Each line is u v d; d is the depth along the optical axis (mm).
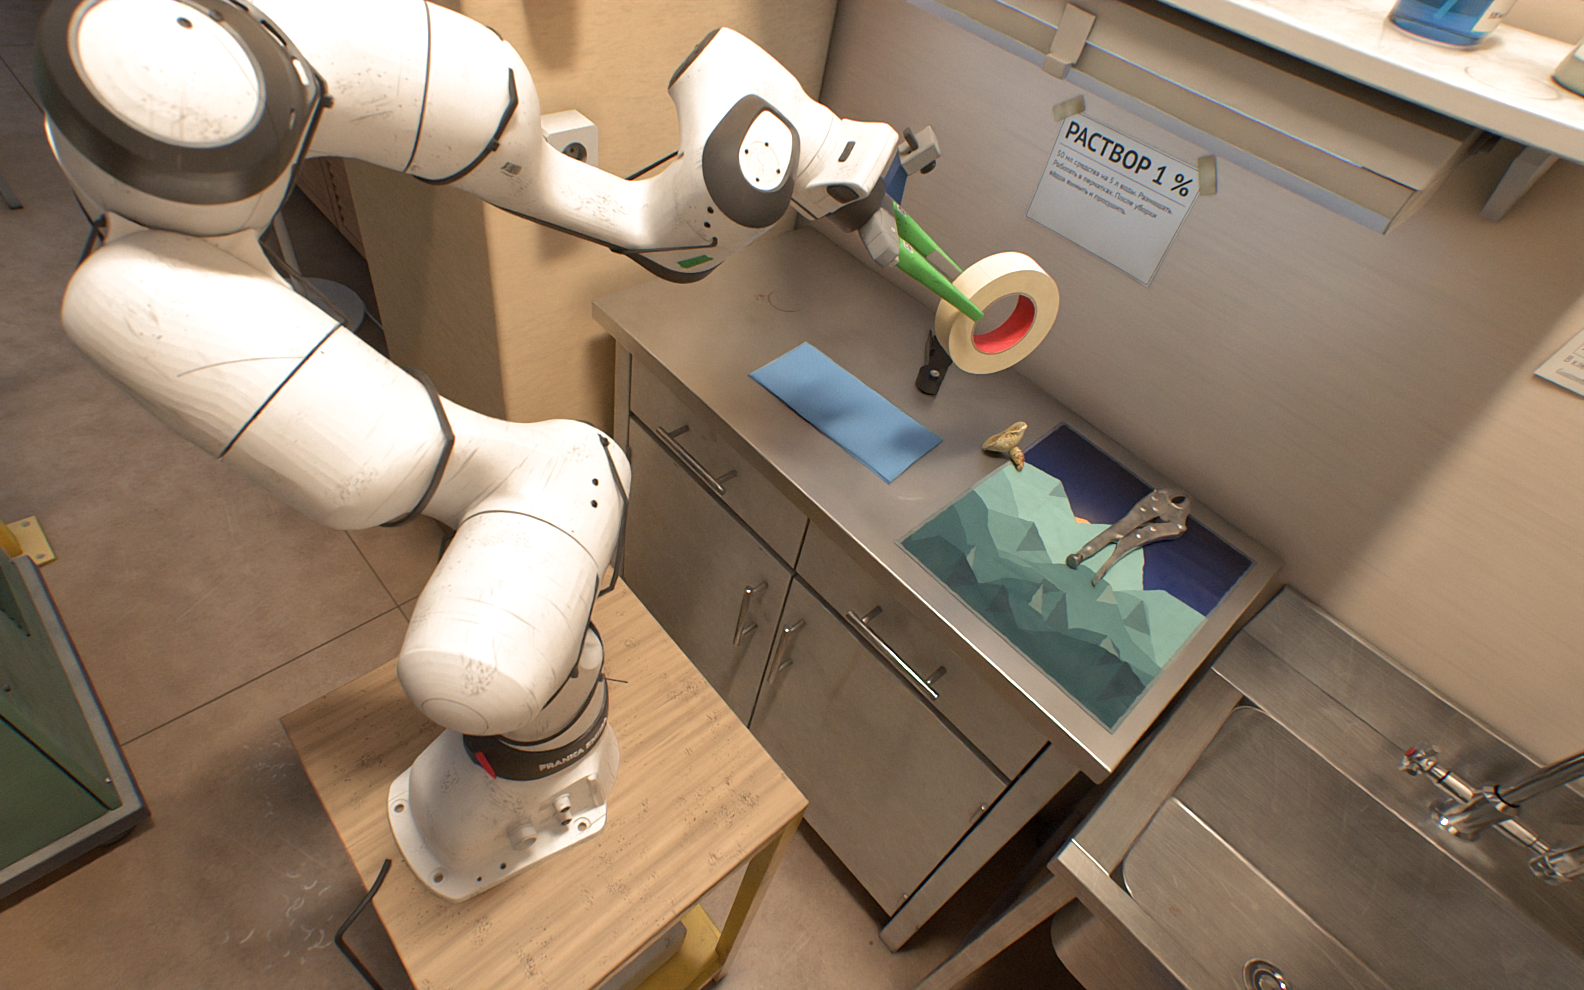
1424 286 847
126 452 1929
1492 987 996
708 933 1302
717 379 1130
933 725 1068
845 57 1252
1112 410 1169
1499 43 684
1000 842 1068
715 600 1389
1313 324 934
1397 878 1023
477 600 510
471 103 539
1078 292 1131
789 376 1154
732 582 1316
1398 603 994
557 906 752
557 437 604
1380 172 653
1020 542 1014
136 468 1903
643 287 1247
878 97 1238
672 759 863
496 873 754
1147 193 1006
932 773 1118
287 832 1441
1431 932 1021
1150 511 1065
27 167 2592
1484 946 982
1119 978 956
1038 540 1021
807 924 1475
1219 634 966
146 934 1315
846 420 1111
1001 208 1164
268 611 1715
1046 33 799
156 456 1935
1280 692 1088
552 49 954
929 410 1159
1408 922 1037
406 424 505
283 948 1328
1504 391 836
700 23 1070
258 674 1622
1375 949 1084
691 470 1281
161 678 1587
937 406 1168
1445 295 838
